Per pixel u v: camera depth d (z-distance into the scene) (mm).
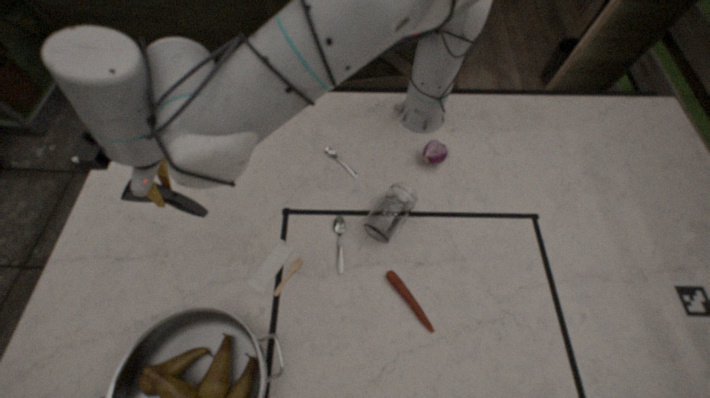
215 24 1823
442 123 995
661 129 1002
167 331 690
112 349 705
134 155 484
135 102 411
